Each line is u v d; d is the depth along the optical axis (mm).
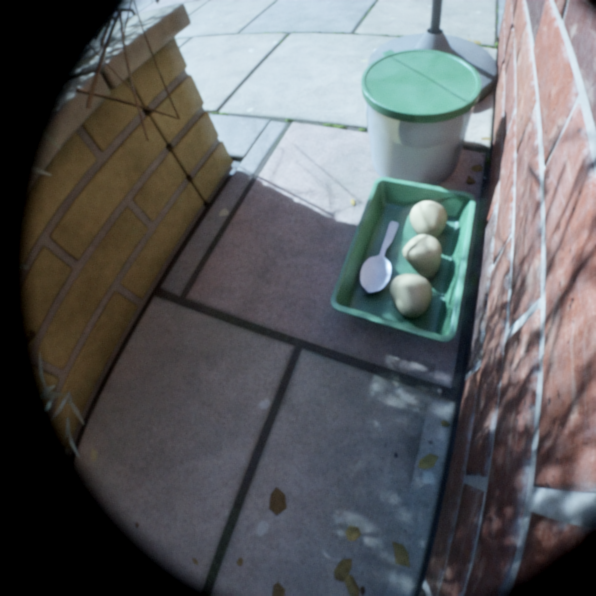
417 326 423
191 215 546
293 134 671
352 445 362
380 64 501
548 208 206
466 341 416
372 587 285
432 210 453
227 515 333
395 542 307
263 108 736
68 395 232
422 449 353
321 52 860
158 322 467
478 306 392
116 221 404
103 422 392
